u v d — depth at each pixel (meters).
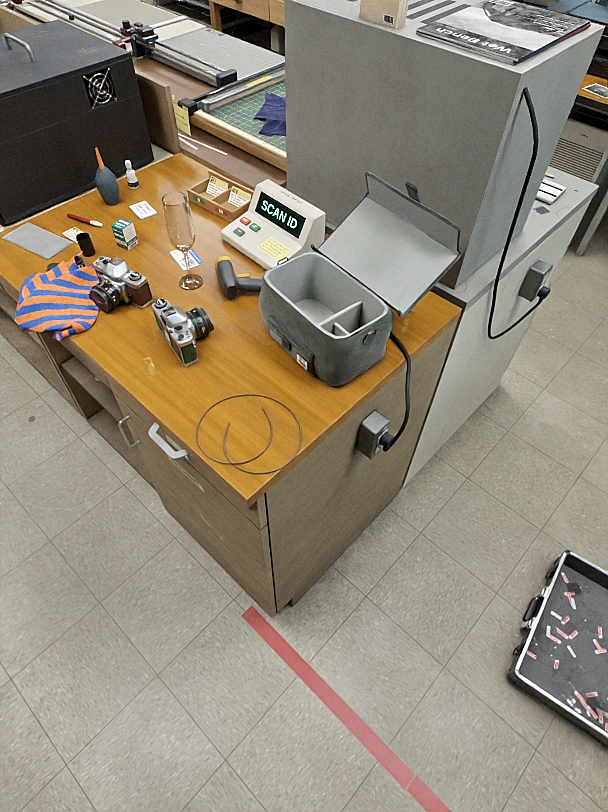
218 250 1.310
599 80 2.359
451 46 0.931
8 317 2.278
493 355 1.775
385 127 1.099
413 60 0.974
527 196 1.236
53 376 2.074
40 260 1.277
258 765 1.400
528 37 0.932
